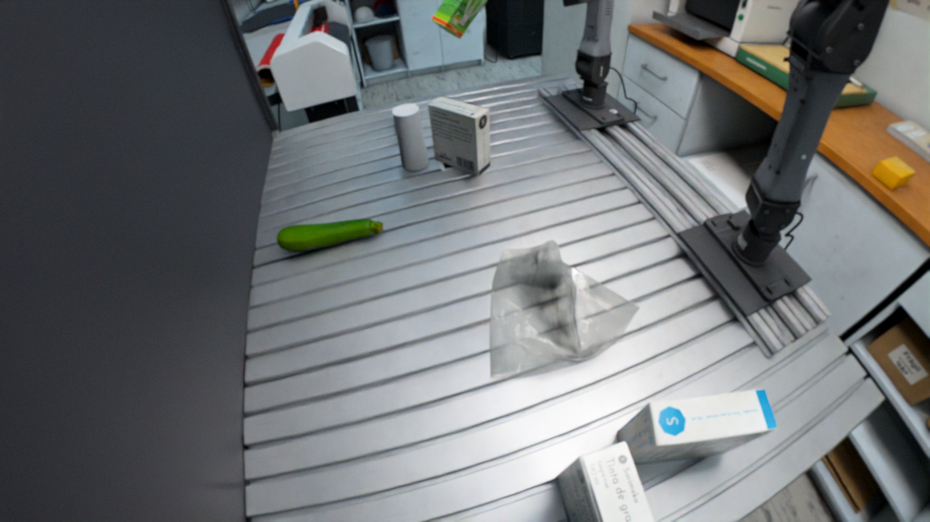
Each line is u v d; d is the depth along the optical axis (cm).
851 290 71.3
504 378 49.0
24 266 18.8
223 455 38.1
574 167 79.4
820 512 82.4
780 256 53.8
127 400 26.3
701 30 110.6
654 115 136.8
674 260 61.3
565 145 84.7
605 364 48.8
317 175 84.1
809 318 48.0
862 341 73.1
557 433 43.2
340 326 56.0
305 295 60.4
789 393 41.7
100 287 26.8
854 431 73.9
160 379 31.9
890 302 98.8
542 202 71.8
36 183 21.0
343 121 101.1
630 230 65.3
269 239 70.3
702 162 129.3
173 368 34.7
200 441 34.9
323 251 67.0
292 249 64.3
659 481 38.4
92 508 18.2
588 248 63.1
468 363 50.7
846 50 25.7
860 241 67.0
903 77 77.7
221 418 40.8
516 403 46.4
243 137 74.8
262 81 129.4
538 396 46.7
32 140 20.8
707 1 111.4
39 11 20.8
